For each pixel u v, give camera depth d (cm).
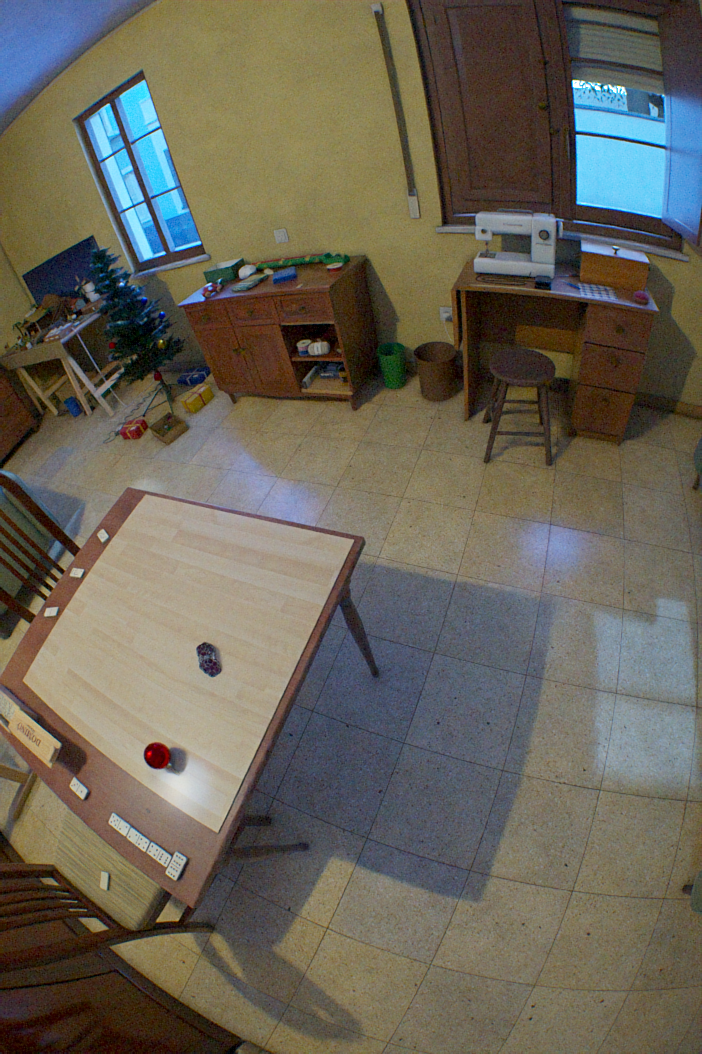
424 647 144.0
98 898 64.1
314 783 120.6
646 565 143.4
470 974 72.6
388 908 91.4
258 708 66.3
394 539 175.7
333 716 134.2
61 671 76.8
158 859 50.4
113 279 211.9
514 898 86.0
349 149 152.7
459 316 171.7
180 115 149.2
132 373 253.5
